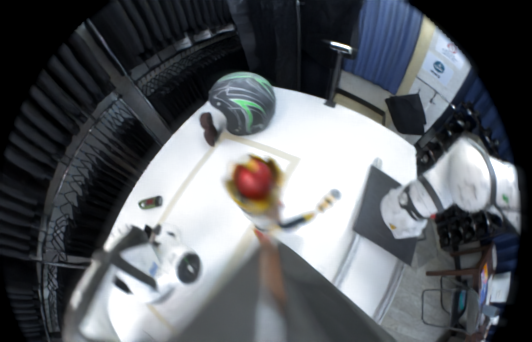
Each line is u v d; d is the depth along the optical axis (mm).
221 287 56
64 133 261
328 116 596
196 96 985
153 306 464
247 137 614
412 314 802
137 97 771
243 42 597
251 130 576
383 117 1431
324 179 508
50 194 402
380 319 317
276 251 91
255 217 188
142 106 871
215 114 707
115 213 988
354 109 1570
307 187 508
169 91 730
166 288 249
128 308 472
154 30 235
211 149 625
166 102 791
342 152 529
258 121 524
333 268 423
